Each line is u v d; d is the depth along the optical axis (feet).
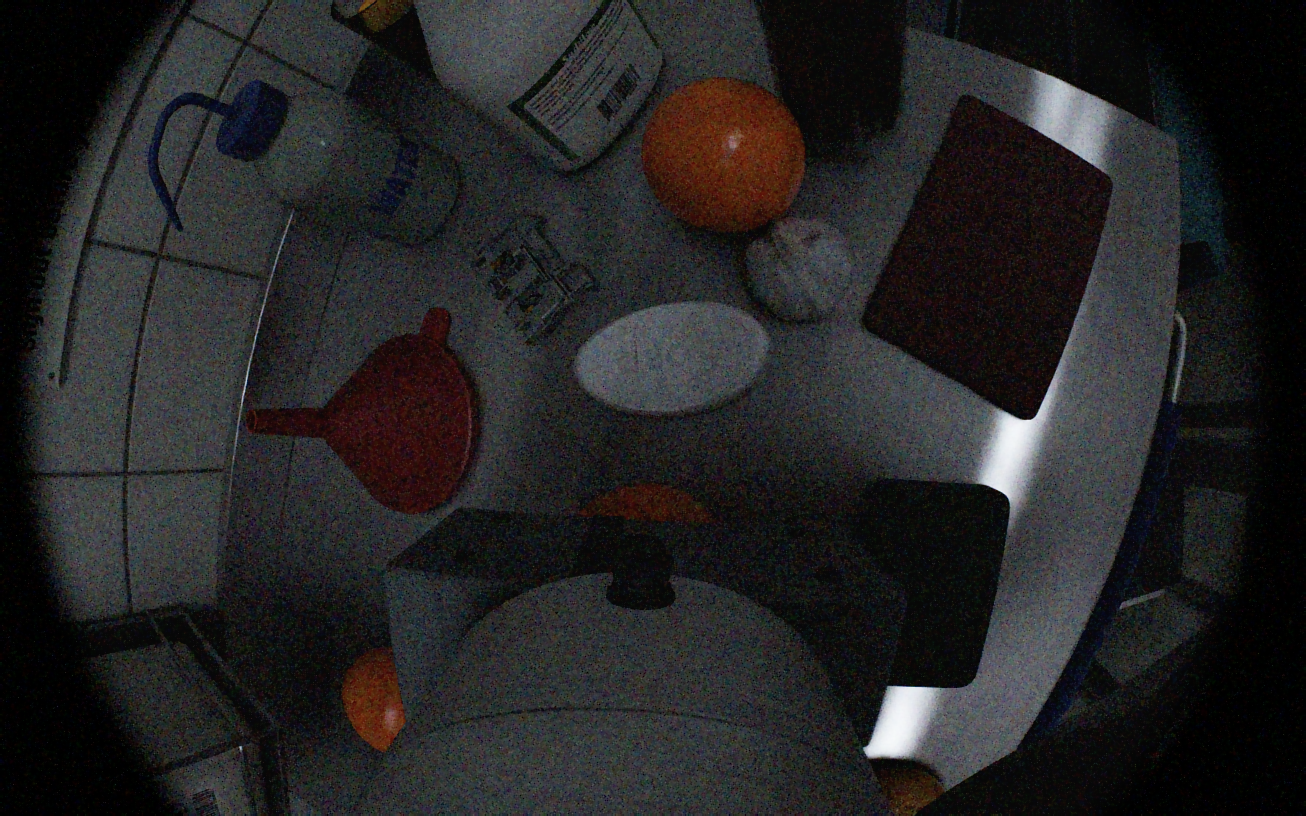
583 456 1.012
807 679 0.266
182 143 0.760
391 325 1.177
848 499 0.863
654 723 0.188
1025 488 0.764
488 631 0.302
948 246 0.793
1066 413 0.743
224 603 1.138
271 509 1.259
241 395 1.096
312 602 1.260
